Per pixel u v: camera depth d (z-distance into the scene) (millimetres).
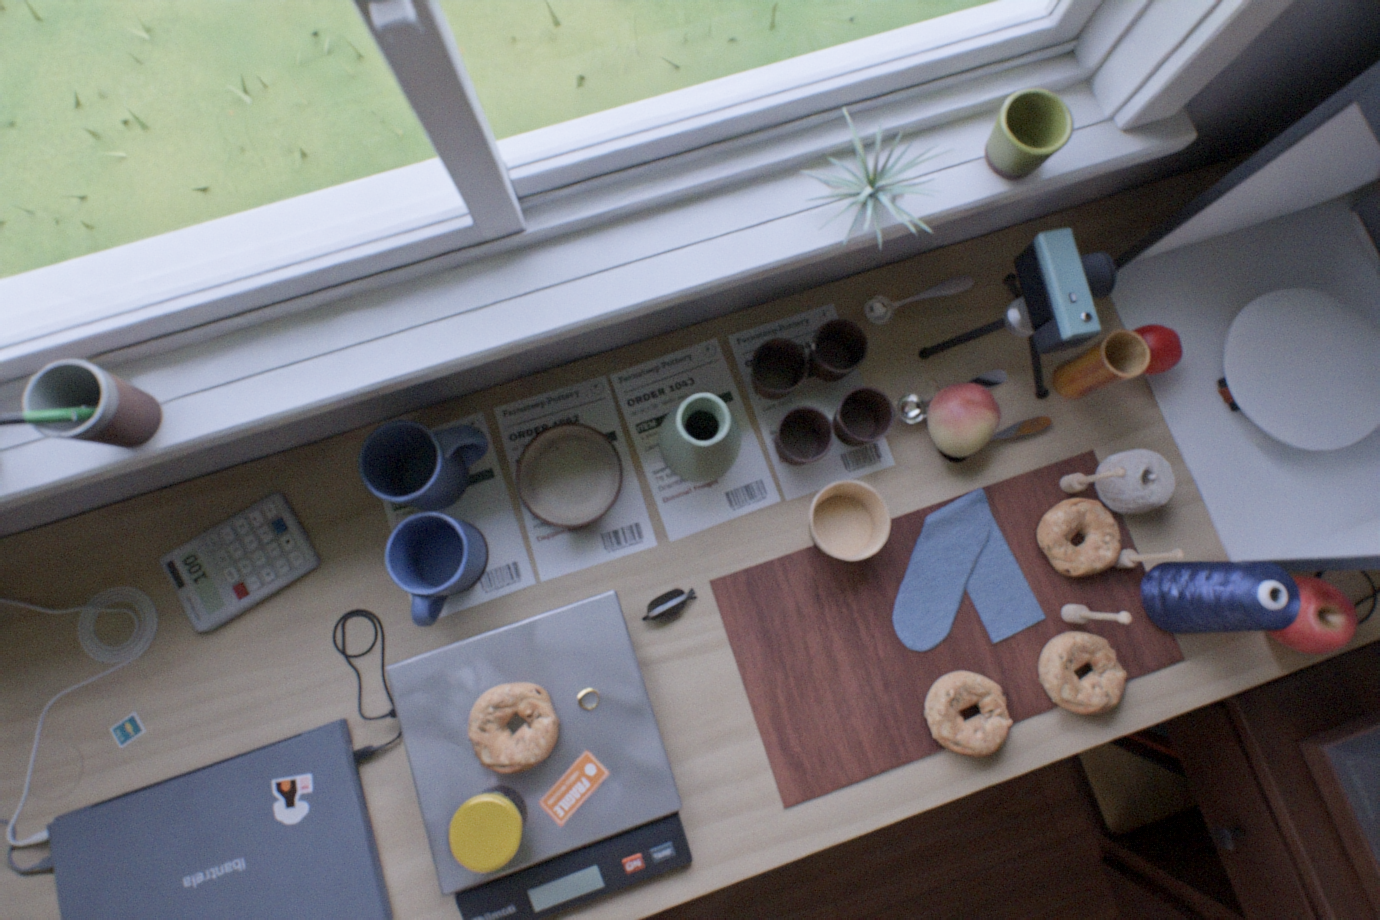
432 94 477
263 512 839
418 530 810
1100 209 956
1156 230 824
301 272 625
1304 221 957
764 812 808
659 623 842
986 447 892
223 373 658
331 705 816
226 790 774
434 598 805
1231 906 1133
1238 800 993
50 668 814
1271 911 999
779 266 701
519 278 683
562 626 800
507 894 760
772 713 825
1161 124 732
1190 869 1279
